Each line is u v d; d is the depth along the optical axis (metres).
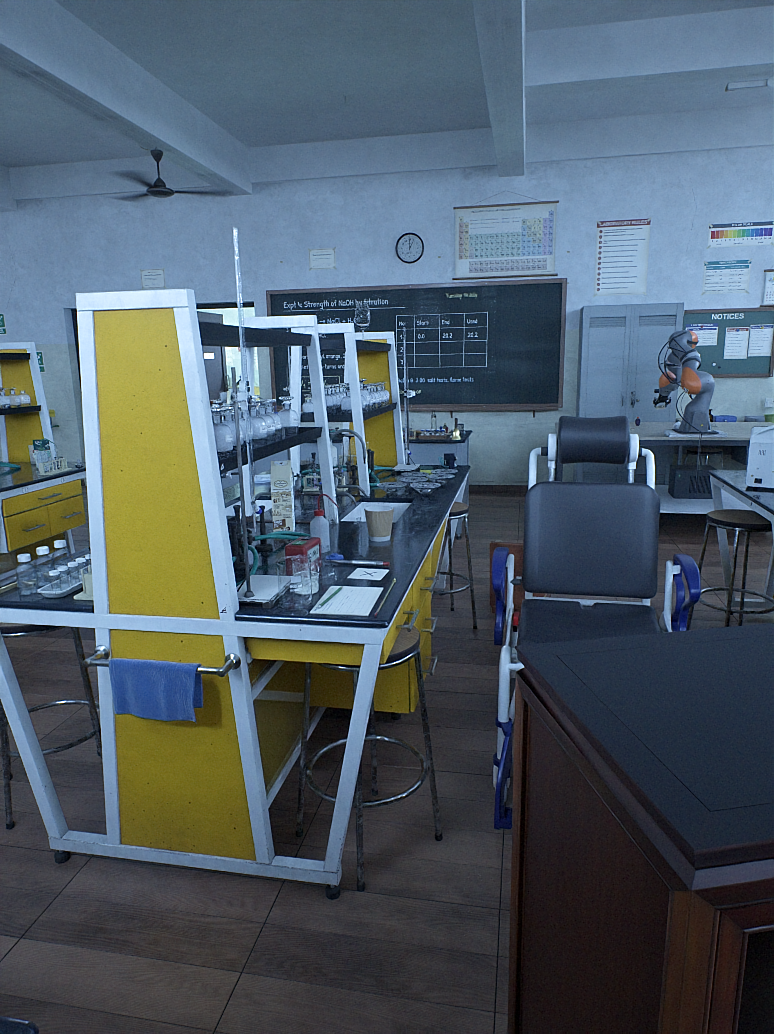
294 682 2.165
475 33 4.751
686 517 6.183
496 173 6.803
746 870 0.668
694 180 6.494
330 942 1.721
